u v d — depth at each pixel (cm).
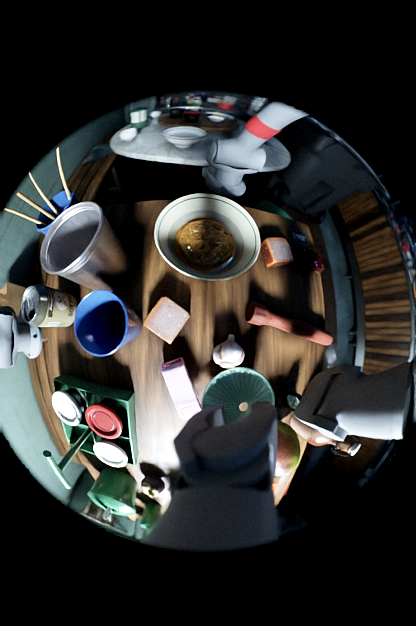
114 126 44.4
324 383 15.5
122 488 17.9
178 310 23.8
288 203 110.6
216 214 25.0
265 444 7.9
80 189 48.7
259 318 25.8
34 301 13.1
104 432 18.6
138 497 23.2
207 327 28.0
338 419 9.7
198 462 7.1
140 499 23.2
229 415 24.4
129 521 24.5
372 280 88.9
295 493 121.0
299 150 50.8
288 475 29.2
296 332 27.9
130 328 17.0
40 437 32.9
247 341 29.1
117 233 25.6
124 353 25.5
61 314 18.3
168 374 23.1
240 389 26.6
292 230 32.2
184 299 27.5
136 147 25.9
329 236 130.7
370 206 60.6
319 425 11.2
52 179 30.9
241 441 7.8
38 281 45.5
